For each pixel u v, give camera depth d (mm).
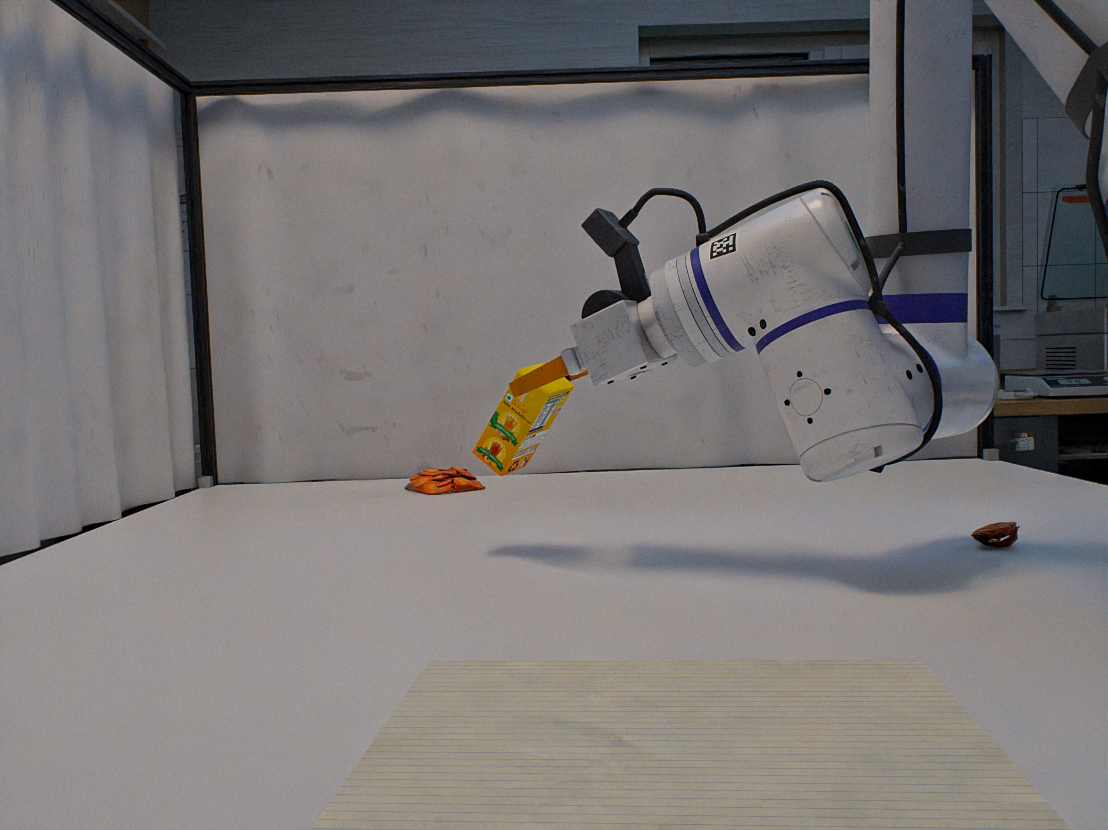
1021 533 1002
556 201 1644
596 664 627
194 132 1590
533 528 1129
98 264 1291
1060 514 1101
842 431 778
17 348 1096
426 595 827
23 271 1144
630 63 3358
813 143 1636
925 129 856
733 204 1650
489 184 1630
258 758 497
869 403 777
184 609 808
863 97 1623
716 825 410
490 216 1632
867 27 3452
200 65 3344
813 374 792
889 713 527
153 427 1461
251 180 1625
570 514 1218
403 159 1636
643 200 906
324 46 3344
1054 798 424
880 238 884
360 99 1629
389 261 1649
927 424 850
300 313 1652
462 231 1627
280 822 427
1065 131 3384
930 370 825
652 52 3514
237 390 1654
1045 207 3400
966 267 881
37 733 542
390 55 3348
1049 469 2771
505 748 498
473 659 647
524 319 1646
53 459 1179
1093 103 604
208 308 1652
